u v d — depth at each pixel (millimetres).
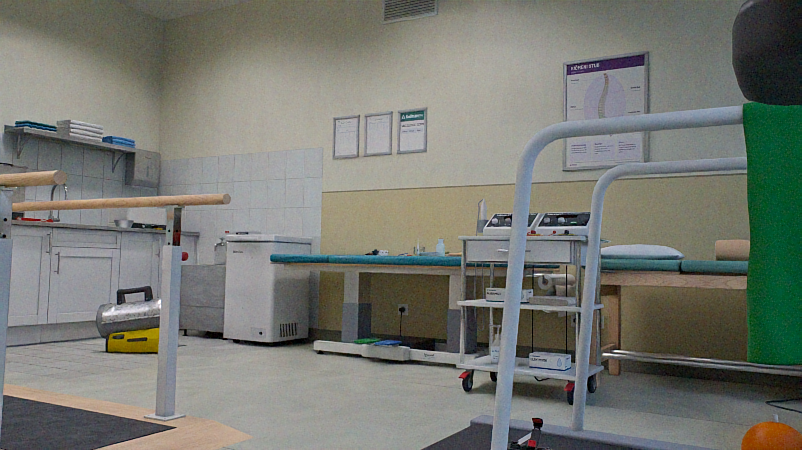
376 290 5244
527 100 4721
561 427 2101
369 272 4905
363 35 5463
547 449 1762
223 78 6223
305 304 5373
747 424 2888
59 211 5702
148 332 4605
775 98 588
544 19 4698
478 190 4864
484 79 4897
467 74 4969
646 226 4268
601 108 4453
